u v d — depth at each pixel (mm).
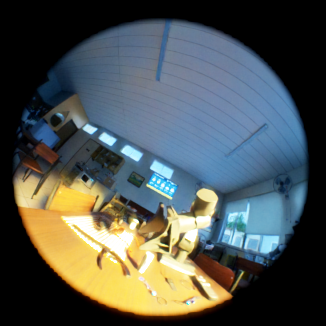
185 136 2245
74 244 159
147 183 3031
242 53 489
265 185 1733
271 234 964
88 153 3167
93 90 2112
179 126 2088
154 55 990
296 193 805
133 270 201
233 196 2844
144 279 175
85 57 1155
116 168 2881
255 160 1616
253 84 718
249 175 2027
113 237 356
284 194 1074
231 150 1838
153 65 1154
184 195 3160
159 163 3623
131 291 114
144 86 1584
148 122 2428
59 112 2223
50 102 2080
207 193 232
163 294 133
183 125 2012
